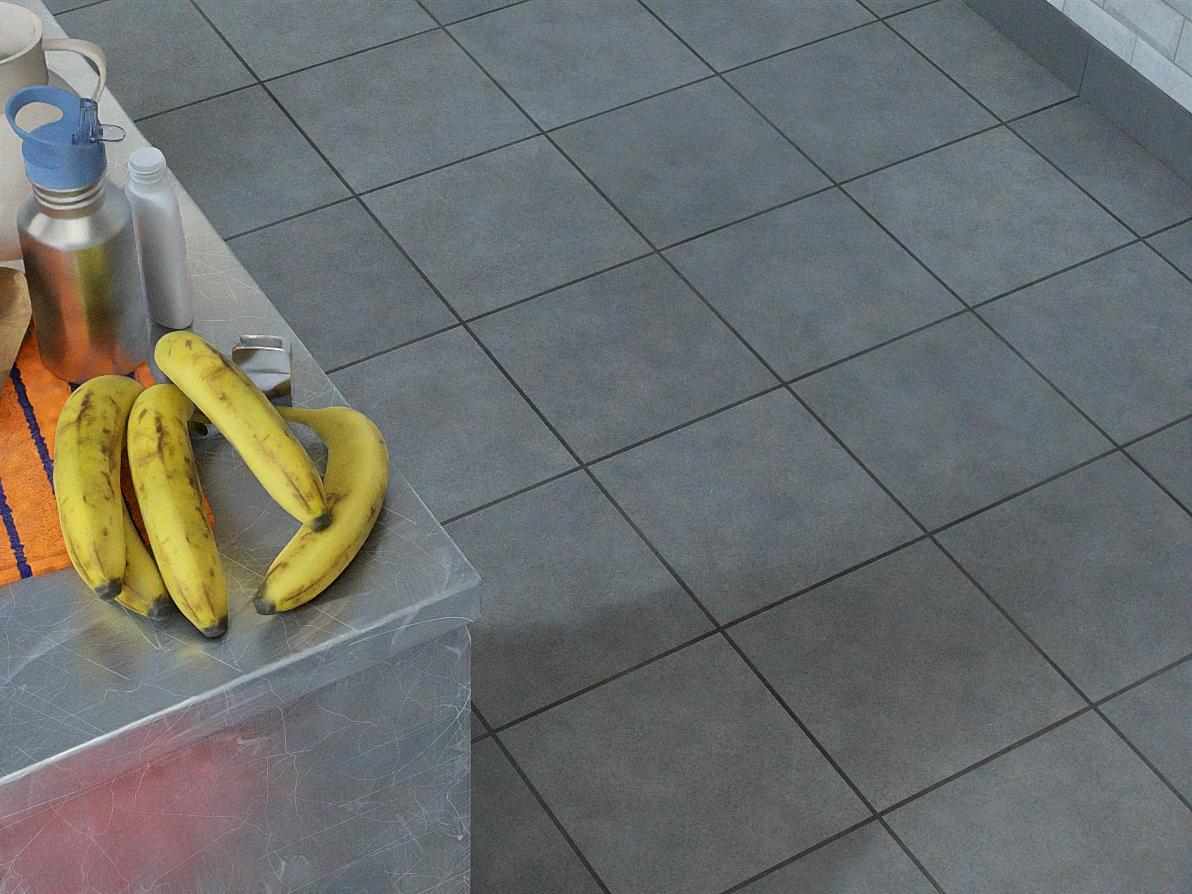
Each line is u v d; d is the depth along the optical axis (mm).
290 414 1497
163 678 1355
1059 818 2419
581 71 3348
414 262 3024
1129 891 2357
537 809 2400
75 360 1506
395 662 1449
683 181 3172
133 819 1405
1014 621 2616
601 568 2648
